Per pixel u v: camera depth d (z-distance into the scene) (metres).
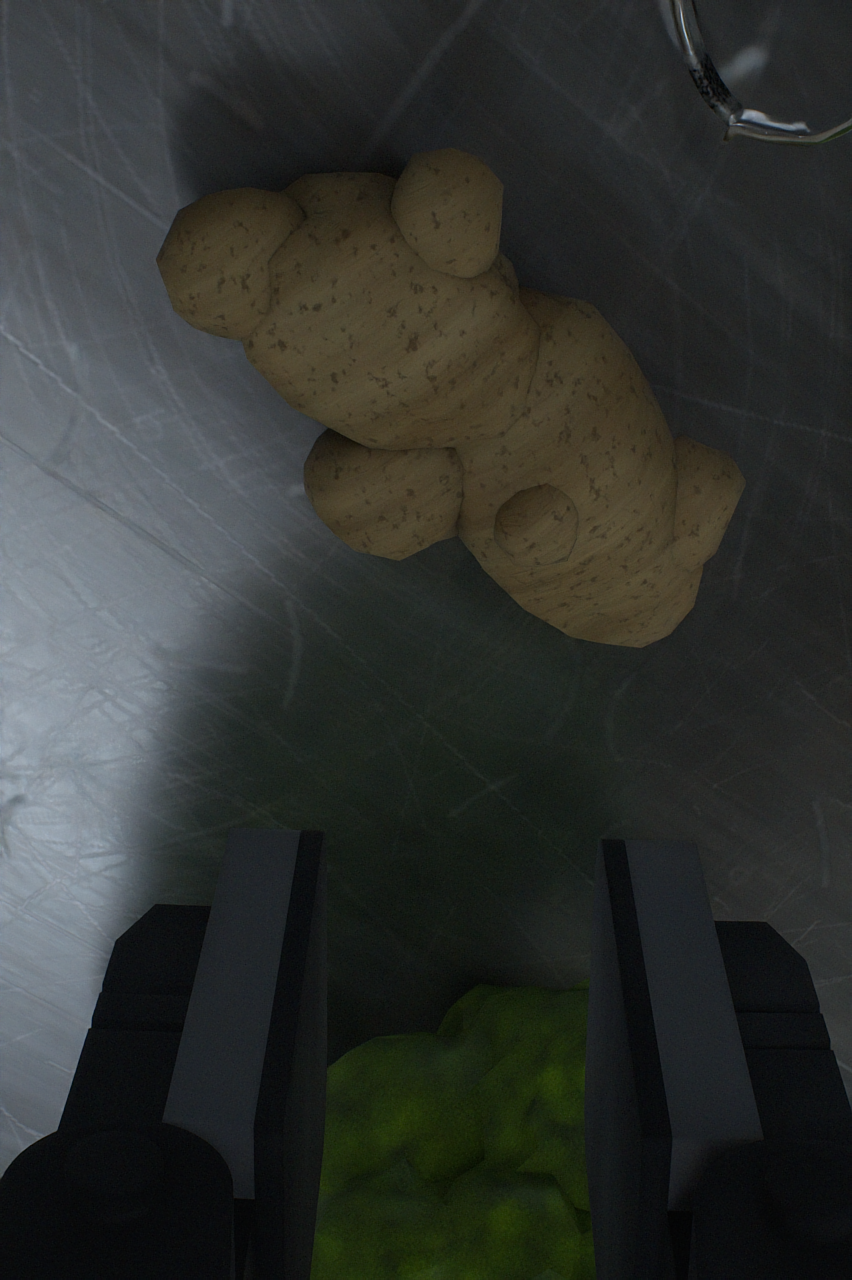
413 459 0.276
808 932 0.368
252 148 0.273
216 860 0.337
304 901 0.126
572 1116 0.309
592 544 0.283
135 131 0.269
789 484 0.315
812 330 0.301
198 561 0.306
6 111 0.264
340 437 0.279
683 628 0.327
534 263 0.288
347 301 0.261
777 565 0.323
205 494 0.300
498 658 0.324
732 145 0.283
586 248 0.289
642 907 0.126
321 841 0.133
